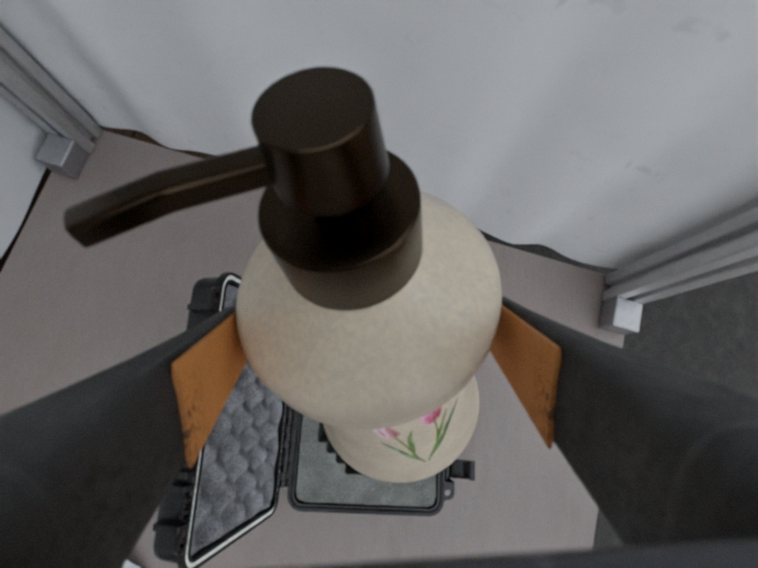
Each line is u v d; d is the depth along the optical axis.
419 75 0.351
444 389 0.094
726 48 0.263
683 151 0.363
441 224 0.104
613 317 0.567
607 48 0.289
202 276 0.577
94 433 0.056
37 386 0.534
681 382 0.060
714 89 0.297
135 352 0.551
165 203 0.064
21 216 0.574
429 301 0.092
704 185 0.386
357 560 0.516
